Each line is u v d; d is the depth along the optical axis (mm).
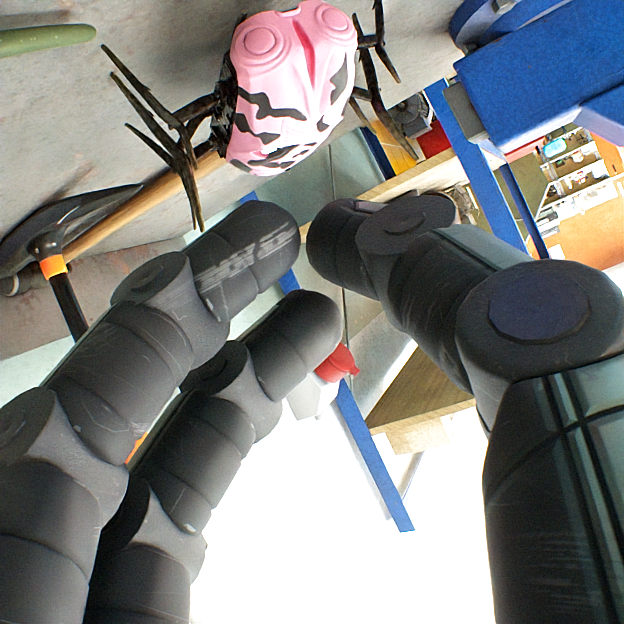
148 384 73
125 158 378
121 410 69
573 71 346
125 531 70
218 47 281
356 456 1032
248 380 93
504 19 356
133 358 72
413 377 1203
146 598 63
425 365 1255
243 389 92
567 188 7551
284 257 90
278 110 224
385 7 320
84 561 54
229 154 283
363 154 1911
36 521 51
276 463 815
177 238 771
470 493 1519
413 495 1129
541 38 350
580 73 344
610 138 408
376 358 1296
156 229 657
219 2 235
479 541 1441
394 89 526
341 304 1244
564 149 6740
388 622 892
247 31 204
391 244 79
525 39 355
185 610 68
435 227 78
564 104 356
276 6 263
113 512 66
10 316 492
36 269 495
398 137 292
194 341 83
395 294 77
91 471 64
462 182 1656
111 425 67
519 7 342
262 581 682
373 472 1010
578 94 349
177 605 66
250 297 89
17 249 389
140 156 389
